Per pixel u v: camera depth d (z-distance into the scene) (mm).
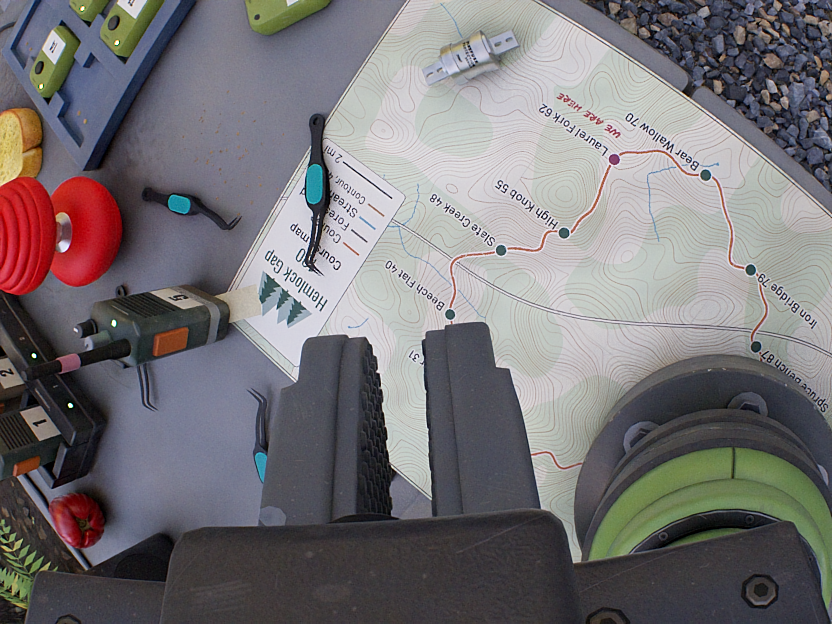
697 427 331
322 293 503
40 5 581
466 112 450
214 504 571
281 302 517
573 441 454
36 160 599
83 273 527
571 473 457
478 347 110
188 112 530
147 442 591
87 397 609
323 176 483
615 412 399
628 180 420
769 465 283
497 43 421
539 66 429
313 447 94
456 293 469
